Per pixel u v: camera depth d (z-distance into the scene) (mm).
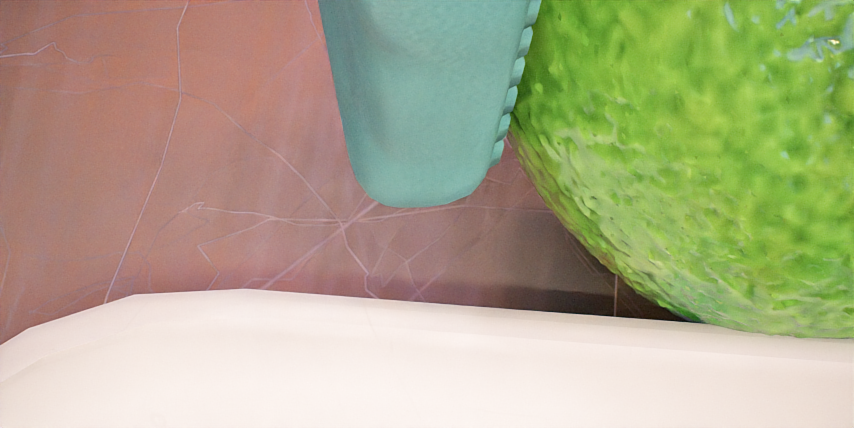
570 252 152
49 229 165
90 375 141
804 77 113
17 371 140
